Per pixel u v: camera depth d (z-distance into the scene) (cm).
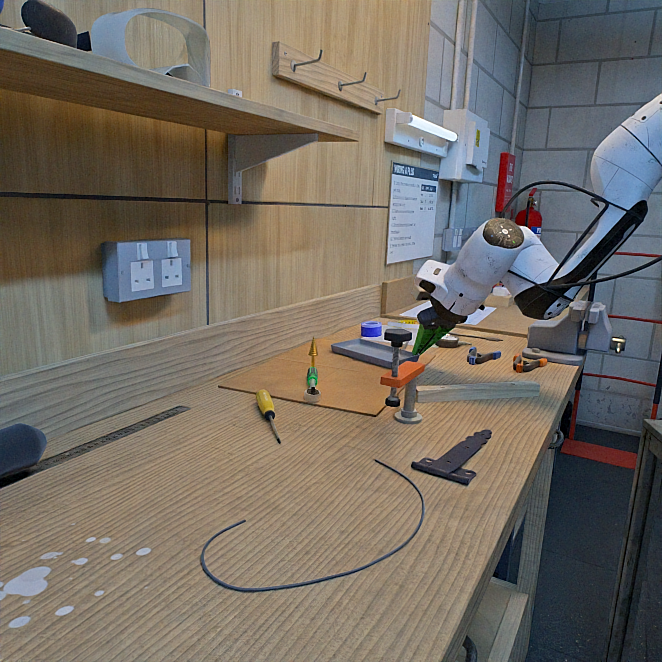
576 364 123.3
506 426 87.4
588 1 294.7
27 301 72.6
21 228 70.6
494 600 144.6
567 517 231.9
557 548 210.2
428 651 42.5
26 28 51.8
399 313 176.0
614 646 130.4
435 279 103.2
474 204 250.3
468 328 161.5
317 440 79.4
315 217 132.5
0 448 62.6
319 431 82.6
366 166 151.8
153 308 91.8
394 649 42.5
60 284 76.4
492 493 66.6
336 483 67.4
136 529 56.5
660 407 311.9
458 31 196.9
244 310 113.3
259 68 106.6
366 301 159.7
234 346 109.0
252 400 94.2
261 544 54.9
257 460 72.6
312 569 51.4
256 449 75.8
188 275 92.0
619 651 131.3
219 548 54.0
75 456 71.4
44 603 45.8
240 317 111.5
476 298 100.0
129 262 81.0
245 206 109.0
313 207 131.1
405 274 188.6
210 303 104.0
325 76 124.0
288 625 44.5
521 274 97.5
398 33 157.6
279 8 109.4
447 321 109.7
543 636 166.3
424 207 193.6
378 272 168.8
